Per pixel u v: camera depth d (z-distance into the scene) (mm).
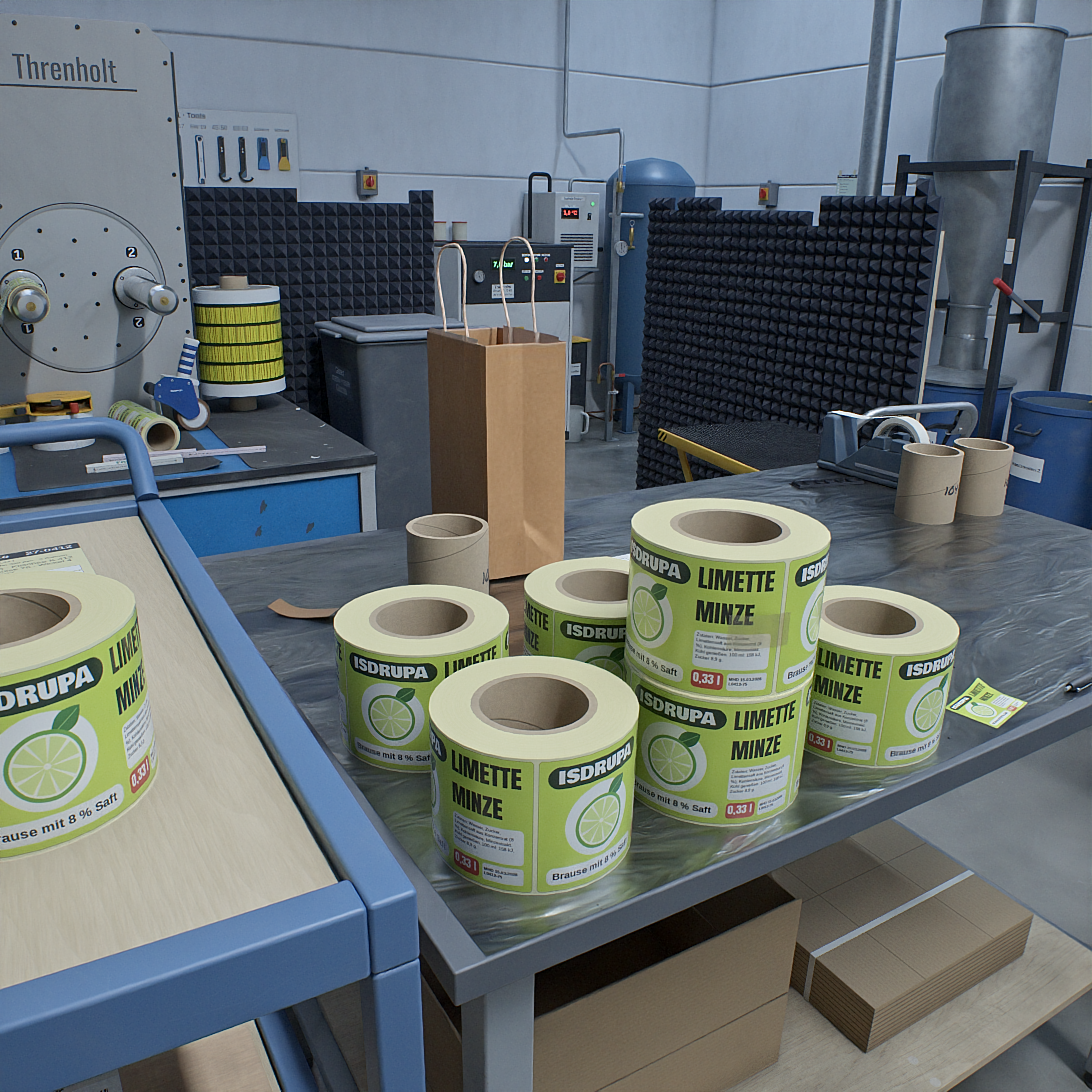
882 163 4322
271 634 981
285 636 977
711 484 1572
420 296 3759
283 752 543
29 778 454
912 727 750
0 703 437
